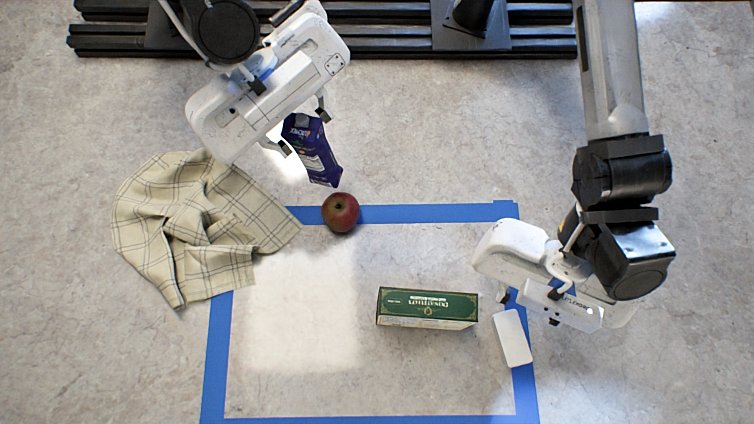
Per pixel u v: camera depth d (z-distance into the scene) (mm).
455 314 620
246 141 557
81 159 810
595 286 578
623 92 460
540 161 832
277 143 601
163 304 741
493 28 857
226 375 712
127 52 857
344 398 707
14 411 692
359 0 881
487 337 739
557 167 829
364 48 853
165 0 442
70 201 787
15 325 727
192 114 517
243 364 718
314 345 729
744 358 741
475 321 618
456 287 761
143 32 843
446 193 809
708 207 814
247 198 796
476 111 858
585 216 479
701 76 892
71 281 748
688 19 930
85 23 891
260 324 736
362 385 713
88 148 816
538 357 733
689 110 870
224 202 792
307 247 775
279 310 743
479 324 745
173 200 791
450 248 781
